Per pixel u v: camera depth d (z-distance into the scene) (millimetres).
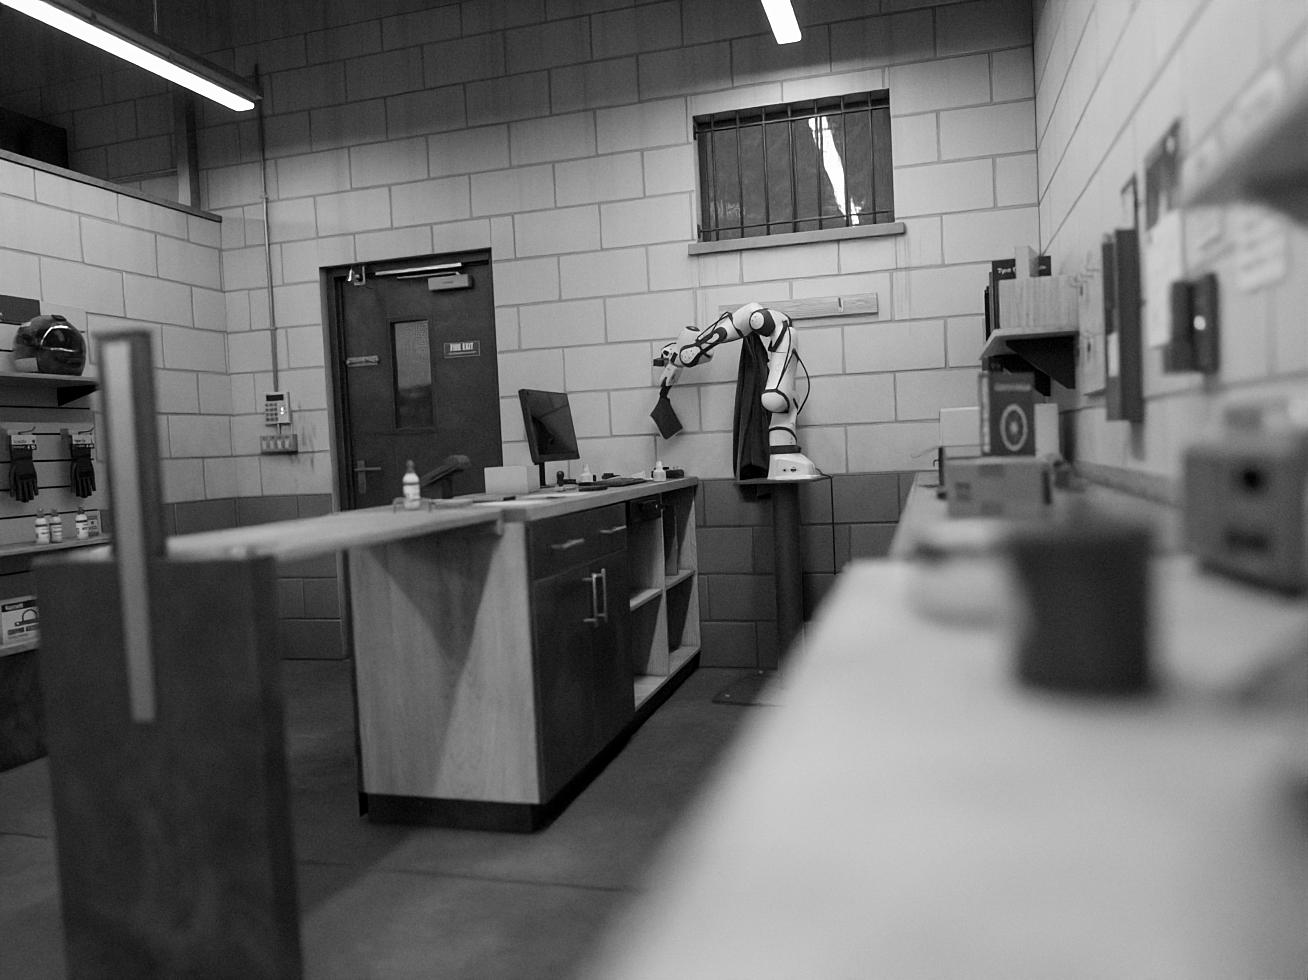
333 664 5058
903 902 353
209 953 1724
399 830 2757
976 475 1889
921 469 4268
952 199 4161
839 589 1091
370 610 2781
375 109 4891
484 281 4907
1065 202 3336
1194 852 380
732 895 365
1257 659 679
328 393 5087
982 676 673
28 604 3635
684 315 4517
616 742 3427
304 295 5070
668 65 4465
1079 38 2911
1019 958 311
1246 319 1501
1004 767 489
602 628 3172
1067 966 304
